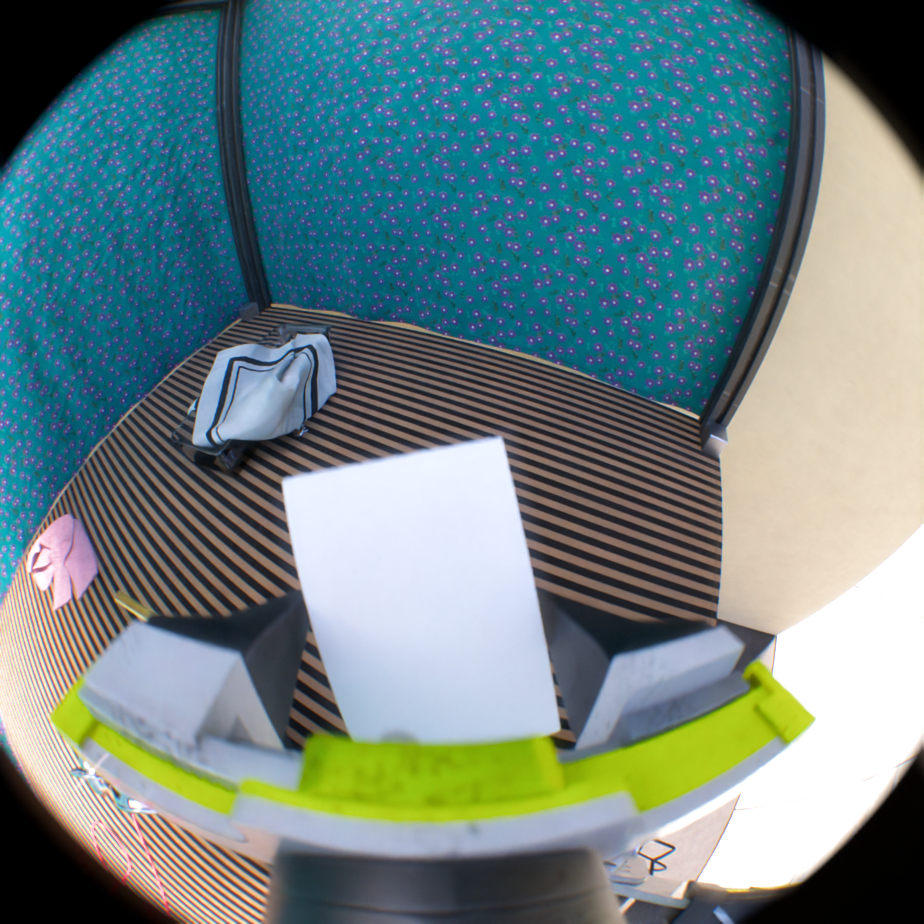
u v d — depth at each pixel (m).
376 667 0.102
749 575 0.836
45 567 0.271
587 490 0.431
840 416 0.415
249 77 0.305
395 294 0.652
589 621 0.094
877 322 0.251
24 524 0.276
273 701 0.071
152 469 0.439
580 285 0.487
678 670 0.060
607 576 0.355
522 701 0.106
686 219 0.328
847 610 0.910
